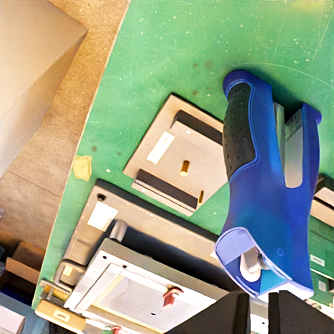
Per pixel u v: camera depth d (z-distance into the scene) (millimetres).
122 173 428
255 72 283
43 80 972
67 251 608
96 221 498
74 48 1109
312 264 321
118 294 586
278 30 251
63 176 1791
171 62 299
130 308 625
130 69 316
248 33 260
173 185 409
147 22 277
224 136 248
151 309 598
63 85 1342
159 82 318
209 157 361
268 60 272
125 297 588
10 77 841
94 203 465
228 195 404
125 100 344
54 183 1864
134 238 504
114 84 333
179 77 308
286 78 278
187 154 366
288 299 54
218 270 508
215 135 325
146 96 333
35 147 1681
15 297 3239
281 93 290
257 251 203
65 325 782
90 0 1048
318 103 285
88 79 1288
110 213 472
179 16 266
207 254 482
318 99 283
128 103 346
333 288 373
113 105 353
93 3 1054
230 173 228
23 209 2198
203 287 462
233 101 262
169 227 457
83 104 1388
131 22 280
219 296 463
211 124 329
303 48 255
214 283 543
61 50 998
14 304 3903
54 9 1079
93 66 1238
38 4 1047
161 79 315
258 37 260
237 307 57
